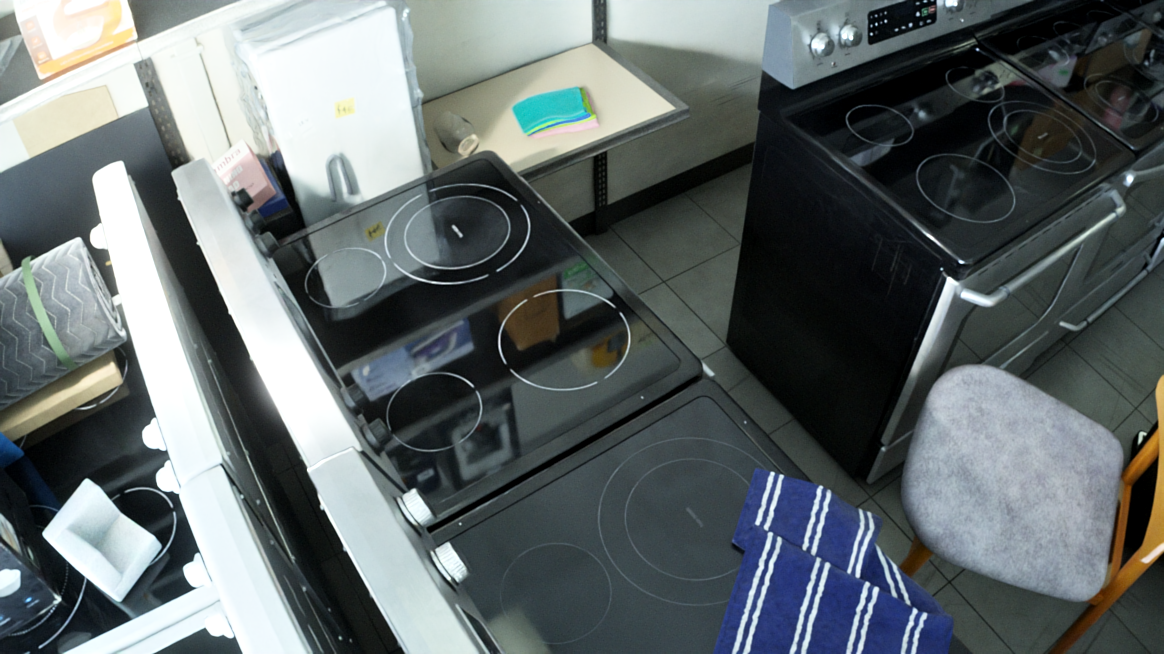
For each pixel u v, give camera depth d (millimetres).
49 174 1736
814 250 2065
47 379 1384
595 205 2930
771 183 2102
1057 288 2166
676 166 3056
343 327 1565
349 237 1722
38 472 1359
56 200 1776
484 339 1538
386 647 2084
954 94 2024
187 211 1445
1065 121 1962
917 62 2110
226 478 1020
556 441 1394
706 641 1169
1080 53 2191
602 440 1393
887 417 2092
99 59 1285
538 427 1414
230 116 1978
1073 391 2533
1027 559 1591
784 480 1331
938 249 1683
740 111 3048
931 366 1925
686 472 1352
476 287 1621
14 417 1396
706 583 1228
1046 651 1989
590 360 1502
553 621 1196
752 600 1203
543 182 2744
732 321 2573
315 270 1663
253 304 1252
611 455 1376
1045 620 2046
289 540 1423
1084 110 1997
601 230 3024
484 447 1391
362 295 1616
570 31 2397
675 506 1313
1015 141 1900
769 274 2288
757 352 2520
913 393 1977
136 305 1213
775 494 1316
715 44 2750
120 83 1748
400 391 1468
